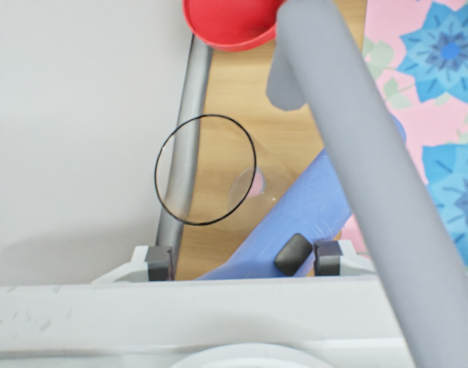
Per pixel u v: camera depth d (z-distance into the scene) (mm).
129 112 455
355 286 193
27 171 368
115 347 167
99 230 431
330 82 51
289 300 186
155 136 487
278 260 245
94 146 421
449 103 420
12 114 356
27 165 368
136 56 459
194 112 533
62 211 397
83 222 415
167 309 184
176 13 505
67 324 178
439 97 424
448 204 405
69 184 401
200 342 168
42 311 185
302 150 461
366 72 52
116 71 439
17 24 356
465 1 432
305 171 278
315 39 53
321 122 51
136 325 176
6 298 193
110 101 434
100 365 163
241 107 493
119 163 447
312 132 461
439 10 439
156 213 493
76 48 401
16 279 365
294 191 269
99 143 426
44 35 375
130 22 450
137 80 462
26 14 361
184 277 478
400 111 434
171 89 504
